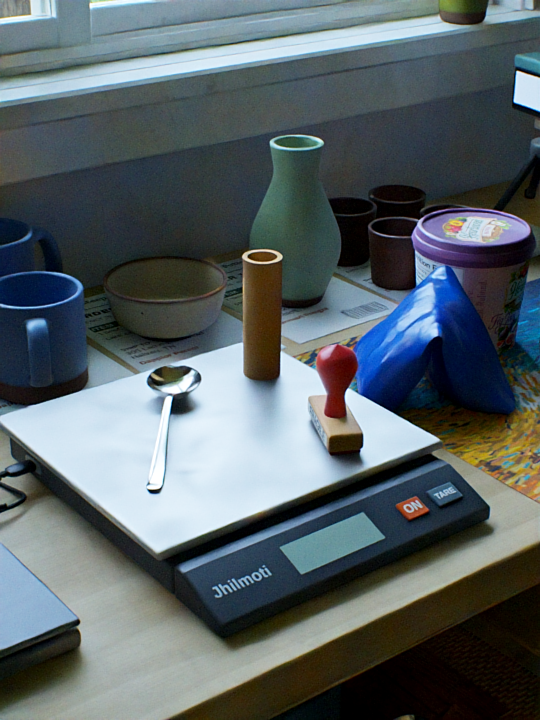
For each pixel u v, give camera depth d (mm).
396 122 1579
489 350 1134
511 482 1027
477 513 962
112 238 1386
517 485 1023
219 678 811
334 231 1312
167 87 1309
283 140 1309
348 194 1572
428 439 1007
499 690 1254
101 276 1394
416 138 1609
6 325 1100
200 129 1389
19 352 1108
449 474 985
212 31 1427
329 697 896
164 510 911
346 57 1437
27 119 1227
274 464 970
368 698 1238
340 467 967
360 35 1492
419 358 1078
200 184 1432
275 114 1444
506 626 1294
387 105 1541
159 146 1365
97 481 946
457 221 1242
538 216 1604
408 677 1266
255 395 1072
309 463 972
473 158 1684
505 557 935
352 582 905
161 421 1001
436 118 1618
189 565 869
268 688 822
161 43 1393
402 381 1093
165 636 848
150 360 1221
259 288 1061
